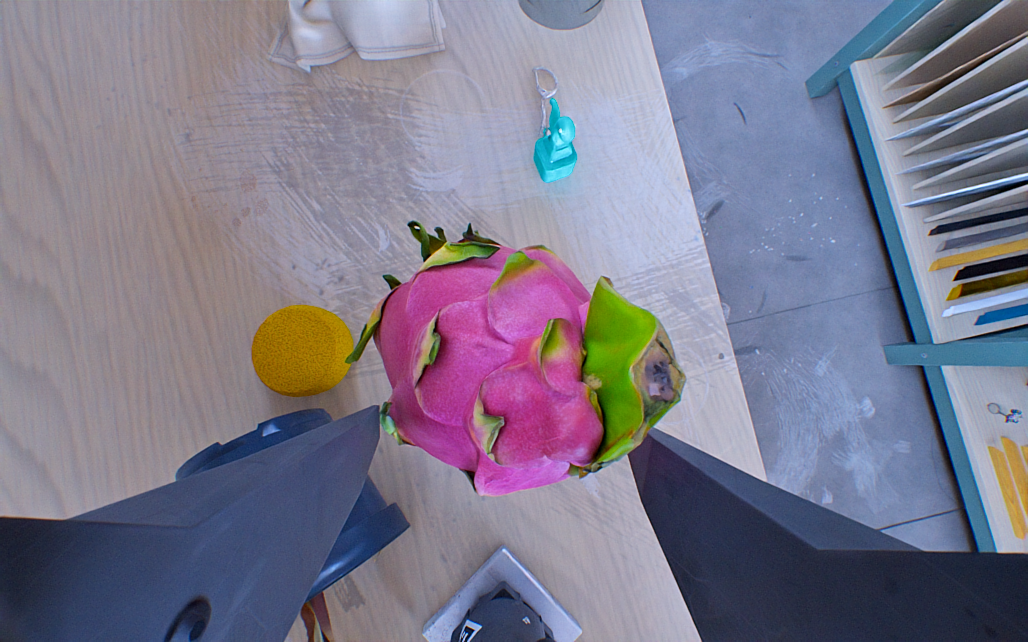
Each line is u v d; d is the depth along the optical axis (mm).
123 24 317
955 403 1036
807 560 53
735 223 1220
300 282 304
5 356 292
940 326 1045
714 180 1230
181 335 297
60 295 297
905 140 1089
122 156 308
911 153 1073
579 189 317
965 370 1037
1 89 310
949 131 971
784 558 57
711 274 315
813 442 1168
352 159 314
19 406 289
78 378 292
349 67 320
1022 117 974
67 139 308
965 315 1050
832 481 1159
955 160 1033
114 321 297
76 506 285
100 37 316
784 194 1233
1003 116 936
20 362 292
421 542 290
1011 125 1019
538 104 323
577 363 77
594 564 292
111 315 297
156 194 306
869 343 1200
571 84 325
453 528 291
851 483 1161
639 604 291
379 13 305
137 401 292
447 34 326
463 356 87
